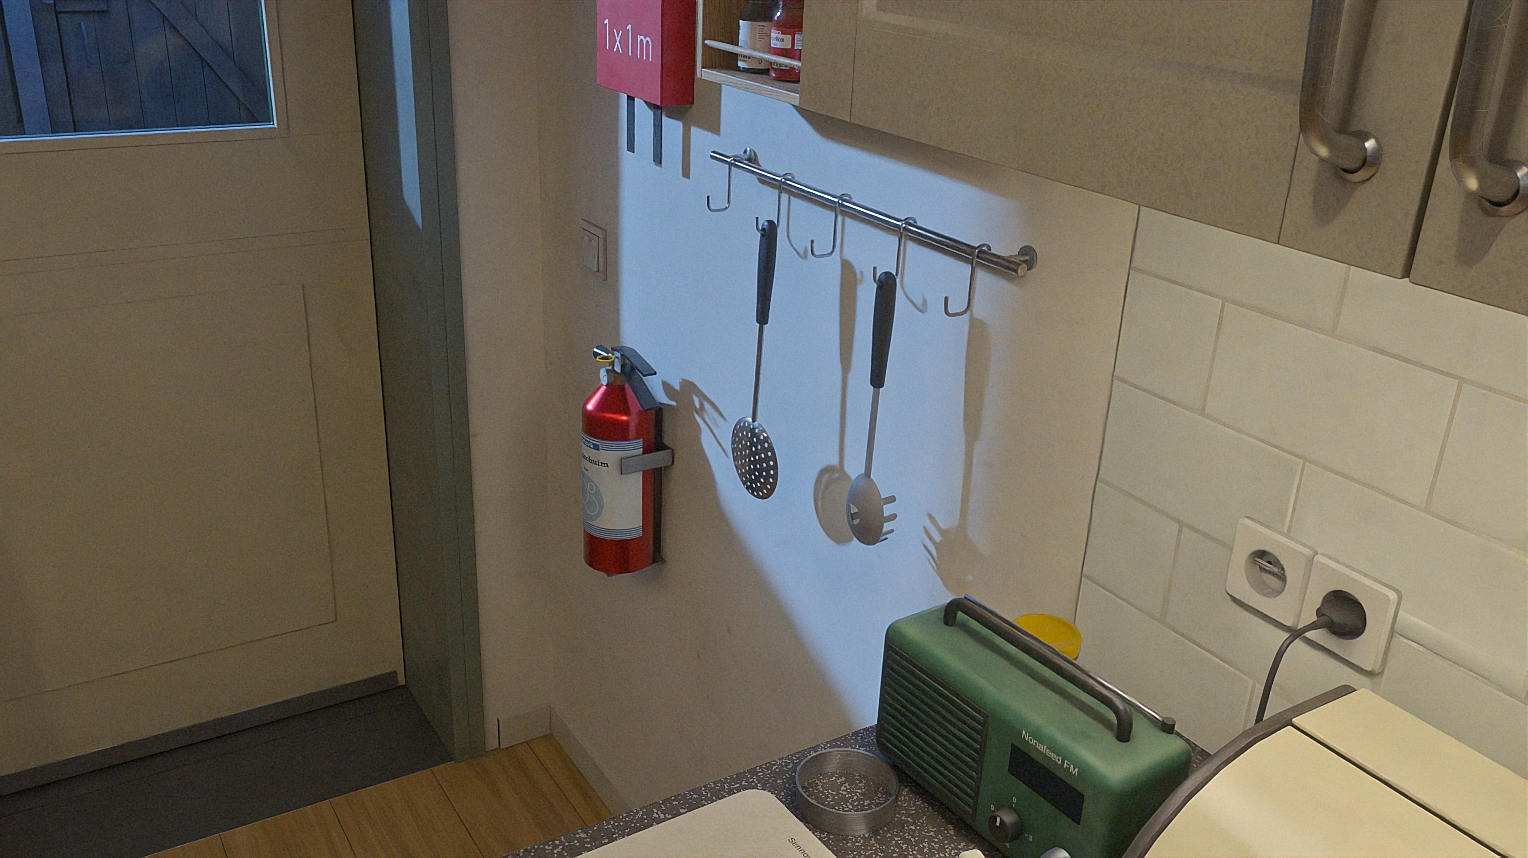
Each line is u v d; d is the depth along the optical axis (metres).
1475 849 0.759
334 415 2.433
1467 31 0.490
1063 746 0.907
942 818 1.031
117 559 2.309
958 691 0.983
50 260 2.086
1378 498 0.943
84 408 2.189
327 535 2.507
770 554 1.728
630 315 1.967
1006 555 1.313
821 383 1.548
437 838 2.307
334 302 2.356
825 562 1.612
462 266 2.158
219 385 2.295
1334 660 1.000
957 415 1.340
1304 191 0.556
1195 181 0.604
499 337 2.240
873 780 1.071
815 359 1.550
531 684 2.544
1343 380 0.951
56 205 2.063
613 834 0.998
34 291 2.090
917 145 1.318
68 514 2.236
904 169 1.343
